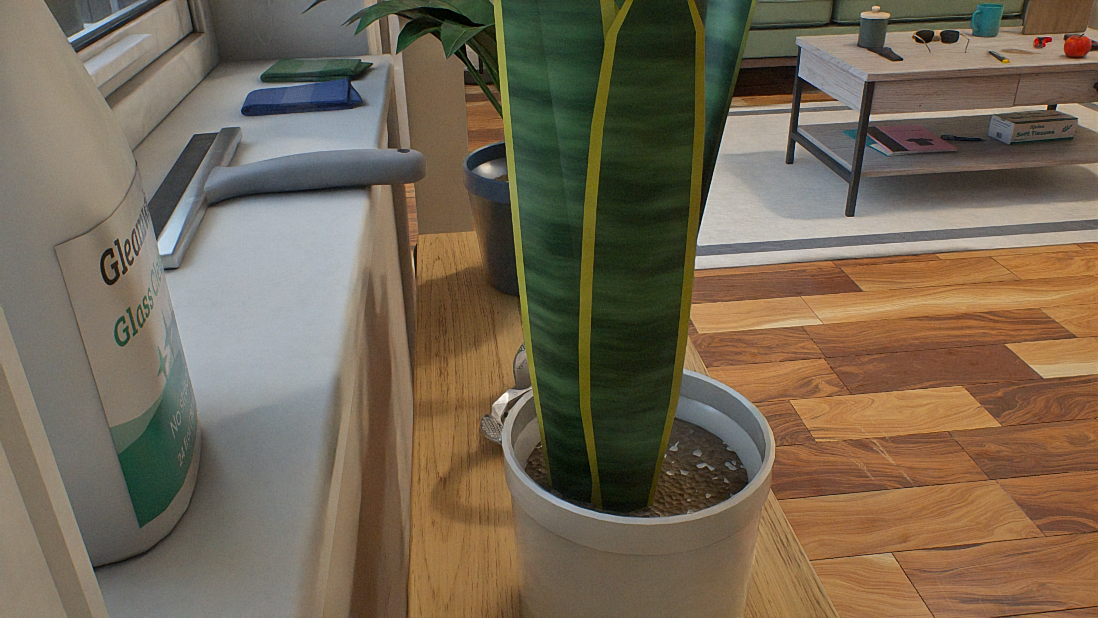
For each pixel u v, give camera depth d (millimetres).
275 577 287
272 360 410
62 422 265
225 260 512
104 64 640
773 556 596
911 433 1715
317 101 797
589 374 425
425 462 695
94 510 281
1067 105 3744
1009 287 2258
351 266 501
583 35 339
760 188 2933
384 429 965
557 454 473
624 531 426
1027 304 2175
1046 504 1525
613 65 333
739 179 3015
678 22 322
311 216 570
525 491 453
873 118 3635
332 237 539
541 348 443
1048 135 2844
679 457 516
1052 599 1335
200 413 372
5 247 239
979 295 2223
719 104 407
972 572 1388
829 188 2918
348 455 668
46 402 260
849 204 2672
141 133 724
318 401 378
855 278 2324
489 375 808
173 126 767
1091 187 2873
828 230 2605
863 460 1643
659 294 397
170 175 625
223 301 465
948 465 1625
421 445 715
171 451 302
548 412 463
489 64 888
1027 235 2541
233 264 506
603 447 451
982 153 2767
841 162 2754
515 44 361
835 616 549
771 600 561
